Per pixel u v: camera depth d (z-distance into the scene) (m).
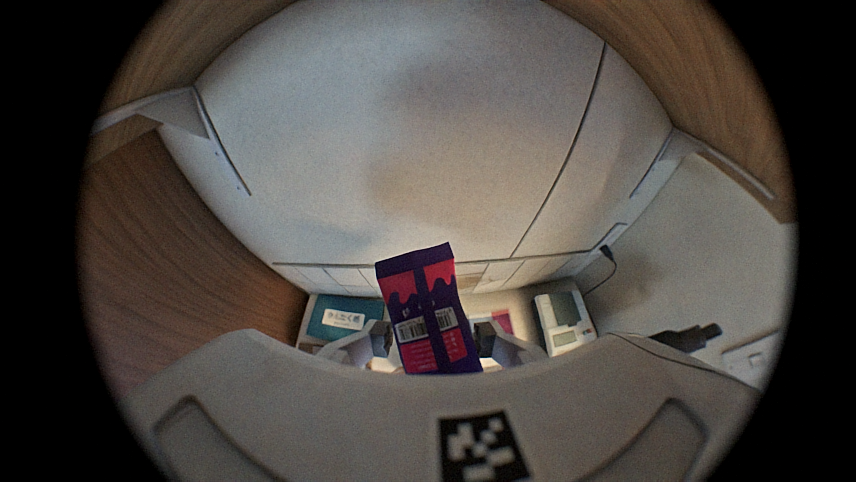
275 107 0.064
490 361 0.271
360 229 0.189
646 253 0.181
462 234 0.211
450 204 0.170
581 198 0.165
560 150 0.117
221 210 0.116
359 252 0.227
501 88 0.081
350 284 0.301
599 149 0.107
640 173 0.117
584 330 0.250
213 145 0.051
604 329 0.275
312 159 0.110
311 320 0.294
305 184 0.128
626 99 0.055
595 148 0.107
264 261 0.236
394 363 0.268
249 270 0.192
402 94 0.084
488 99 0.088
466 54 0.062
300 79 0.056
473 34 0.050
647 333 0.139
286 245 0.200
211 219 0.108
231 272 0.147
